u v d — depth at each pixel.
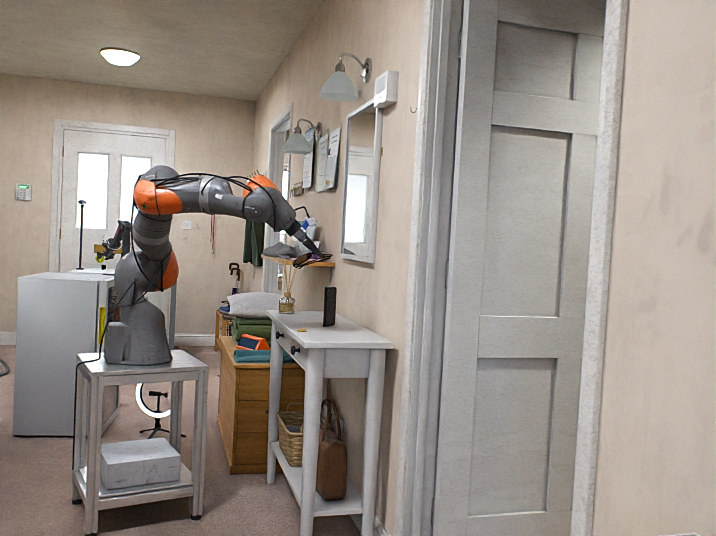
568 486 2.324
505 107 2.180
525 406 2.276
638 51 1.182
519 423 2.273
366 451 2.333
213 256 6.632
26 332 3.505
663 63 1.120
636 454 1.146
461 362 2.186
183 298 6.575
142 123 6.383
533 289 2.260
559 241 2.277
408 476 2.205
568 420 2.310
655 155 1.130
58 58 5.367
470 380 2.198
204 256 6.608
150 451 2.682
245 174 6.674
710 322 1.002
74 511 2.663
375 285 2.613
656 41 1.139
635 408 1.153
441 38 2.141
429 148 2.163
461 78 2.158
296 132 3.661
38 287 3.503
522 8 2.177
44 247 6.207
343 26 3.283
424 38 2.166
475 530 2.234
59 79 6.152
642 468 1.130
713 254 1.002
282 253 3.595
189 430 3.819
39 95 6.126
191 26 4.336
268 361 3.245
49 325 3.520
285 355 3.331
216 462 3.314
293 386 3.222
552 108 2.227
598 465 1.244
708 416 0.998
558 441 2.303
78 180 6.270
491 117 2.168
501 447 2.259
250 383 3.164
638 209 1.166
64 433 3.558
